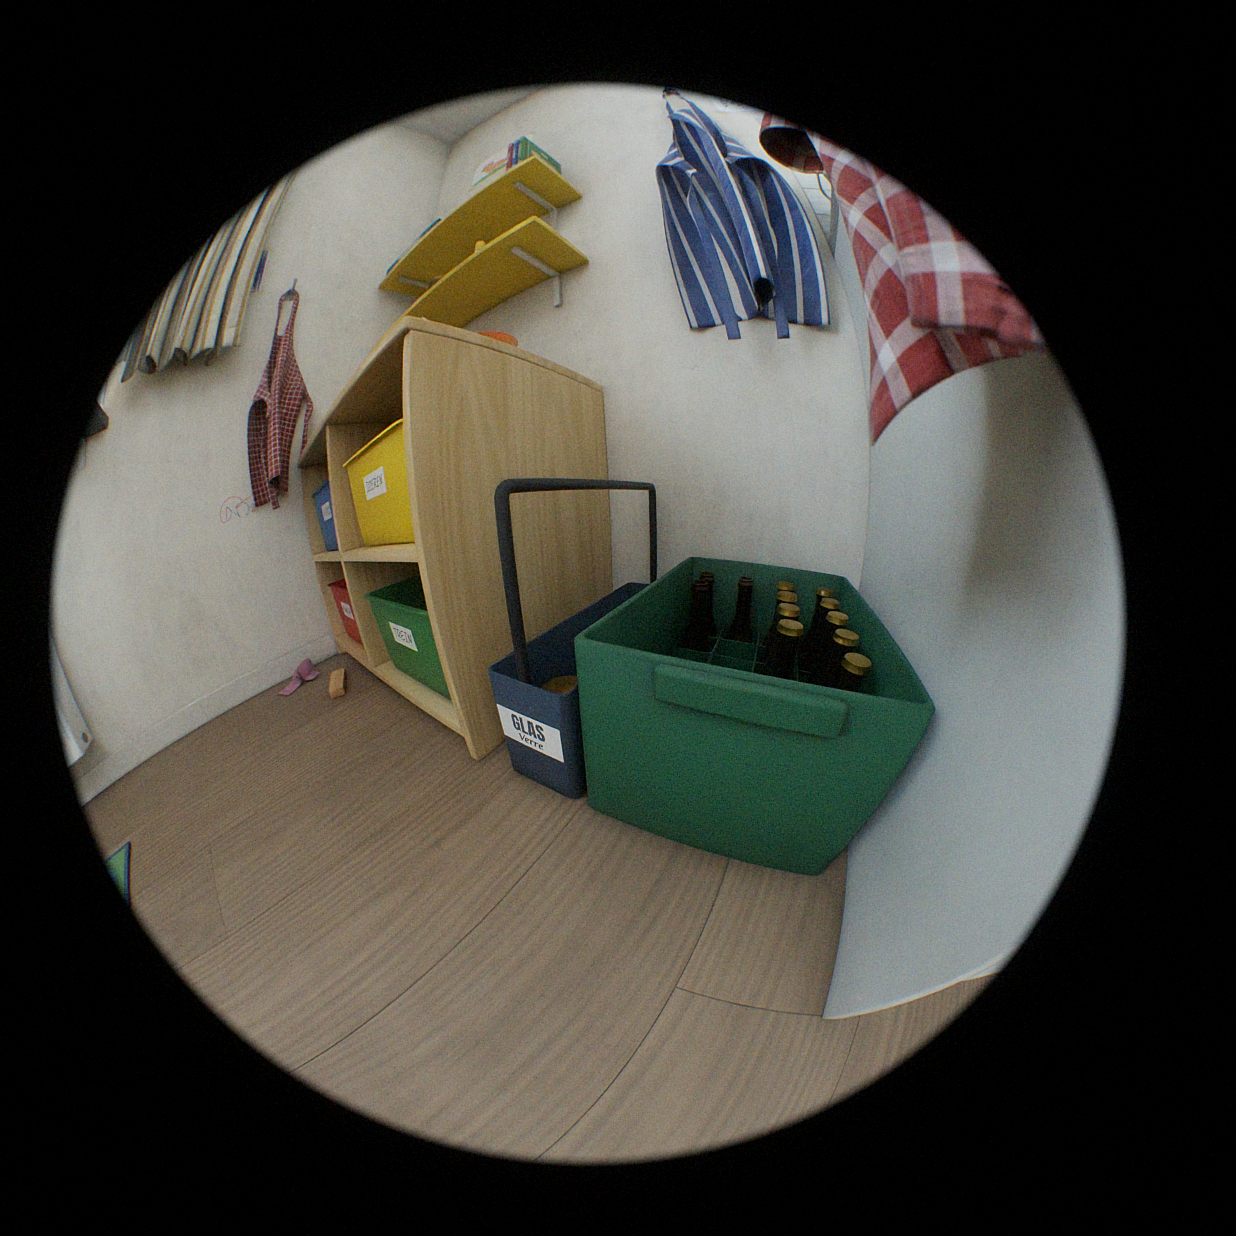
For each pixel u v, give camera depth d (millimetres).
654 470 575
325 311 423
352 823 300
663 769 265
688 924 204
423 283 567
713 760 233
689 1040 92
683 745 244
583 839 314
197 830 166
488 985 149
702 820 263
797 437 410
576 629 514
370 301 523
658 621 441
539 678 449
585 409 517
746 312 345
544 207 335
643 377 504
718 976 146
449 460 318
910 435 194
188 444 259
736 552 550
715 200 203
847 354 288
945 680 148
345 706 553
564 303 496
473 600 392
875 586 351
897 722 140
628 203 286
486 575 404
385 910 201
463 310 555
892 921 88
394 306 602
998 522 81
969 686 113
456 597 368
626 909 229
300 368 460
